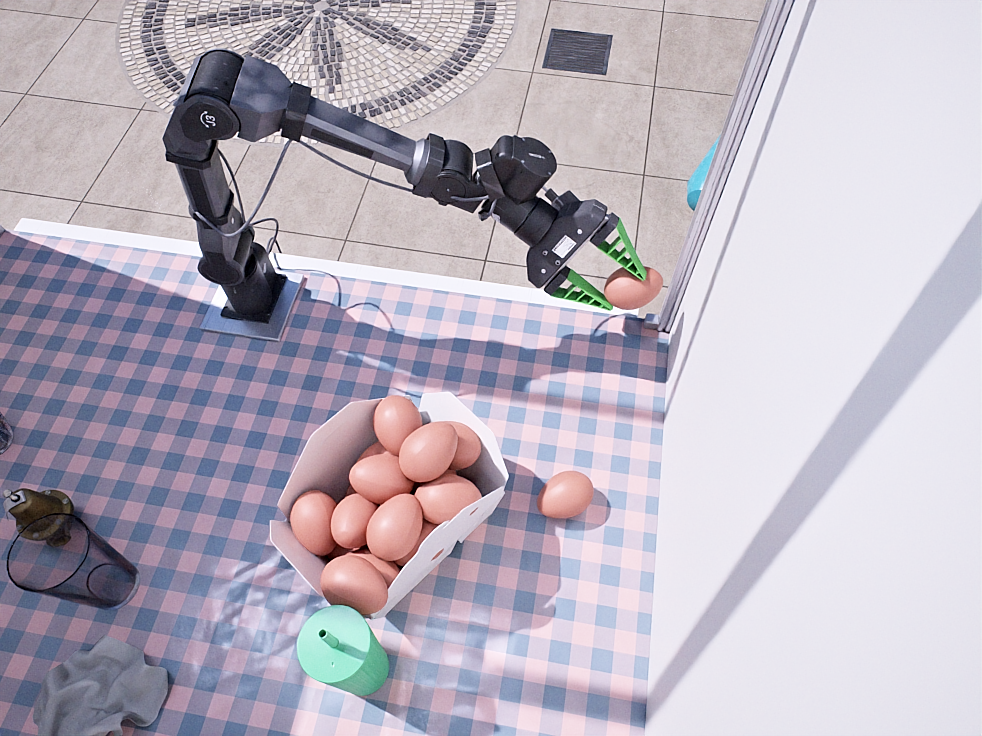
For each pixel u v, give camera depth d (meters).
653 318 1.099
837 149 0.466
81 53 2.734
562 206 0.912
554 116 2.531
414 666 0.868
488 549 0.939
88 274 1.177
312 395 1.058
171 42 2.763
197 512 0.969
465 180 0.853
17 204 2.345
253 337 1.105
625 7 2.845
